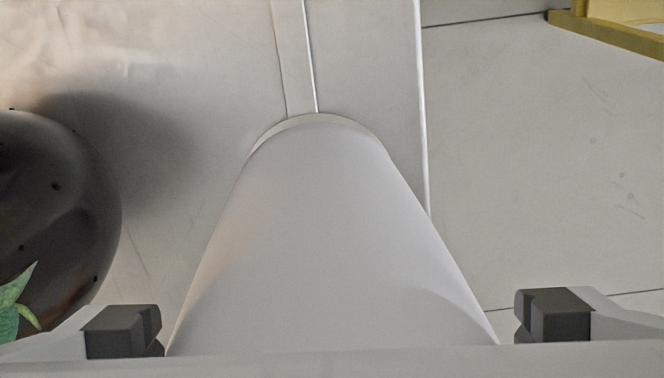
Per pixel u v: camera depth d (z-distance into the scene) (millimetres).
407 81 252
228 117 254
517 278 1300
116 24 236
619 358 62
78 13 234
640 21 955
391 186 177
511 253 1273
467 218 1234
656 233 1271
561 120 1157
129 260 280
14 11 233
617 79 1129
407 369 61
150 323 113
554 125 1160
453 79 1113
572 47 1100
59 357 98
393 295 110
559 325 101
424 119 260
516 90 1128
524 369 60
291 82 246
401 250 131
